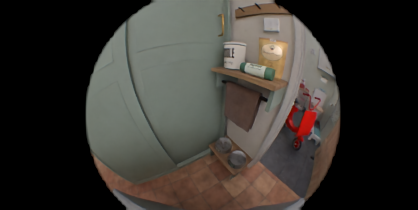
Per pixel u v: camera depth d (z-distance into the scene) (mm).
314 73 1153
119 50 180
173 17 250
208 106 707
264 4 168
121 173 421
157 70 378
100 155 250
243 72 365
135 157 475
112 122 293
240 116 499
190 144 809
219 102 758
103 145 267
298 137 867
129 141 406
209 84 610
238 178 770
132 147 434
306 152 831
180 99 544
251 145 743
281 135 1192
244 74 345
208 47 463
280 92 325
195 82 544
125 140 384
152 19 200
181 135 693
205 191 669
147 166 581
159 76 400
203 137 866
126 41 192
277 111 452
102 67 150
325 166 319
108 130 283
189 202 562
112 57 170
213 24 378
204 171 850
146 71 344
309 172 567
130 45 219
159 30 262
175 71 438
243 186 691
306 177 536
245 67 333
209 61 518
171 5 191
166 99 489
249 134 726
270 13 194
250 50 442
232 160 748
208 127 833
